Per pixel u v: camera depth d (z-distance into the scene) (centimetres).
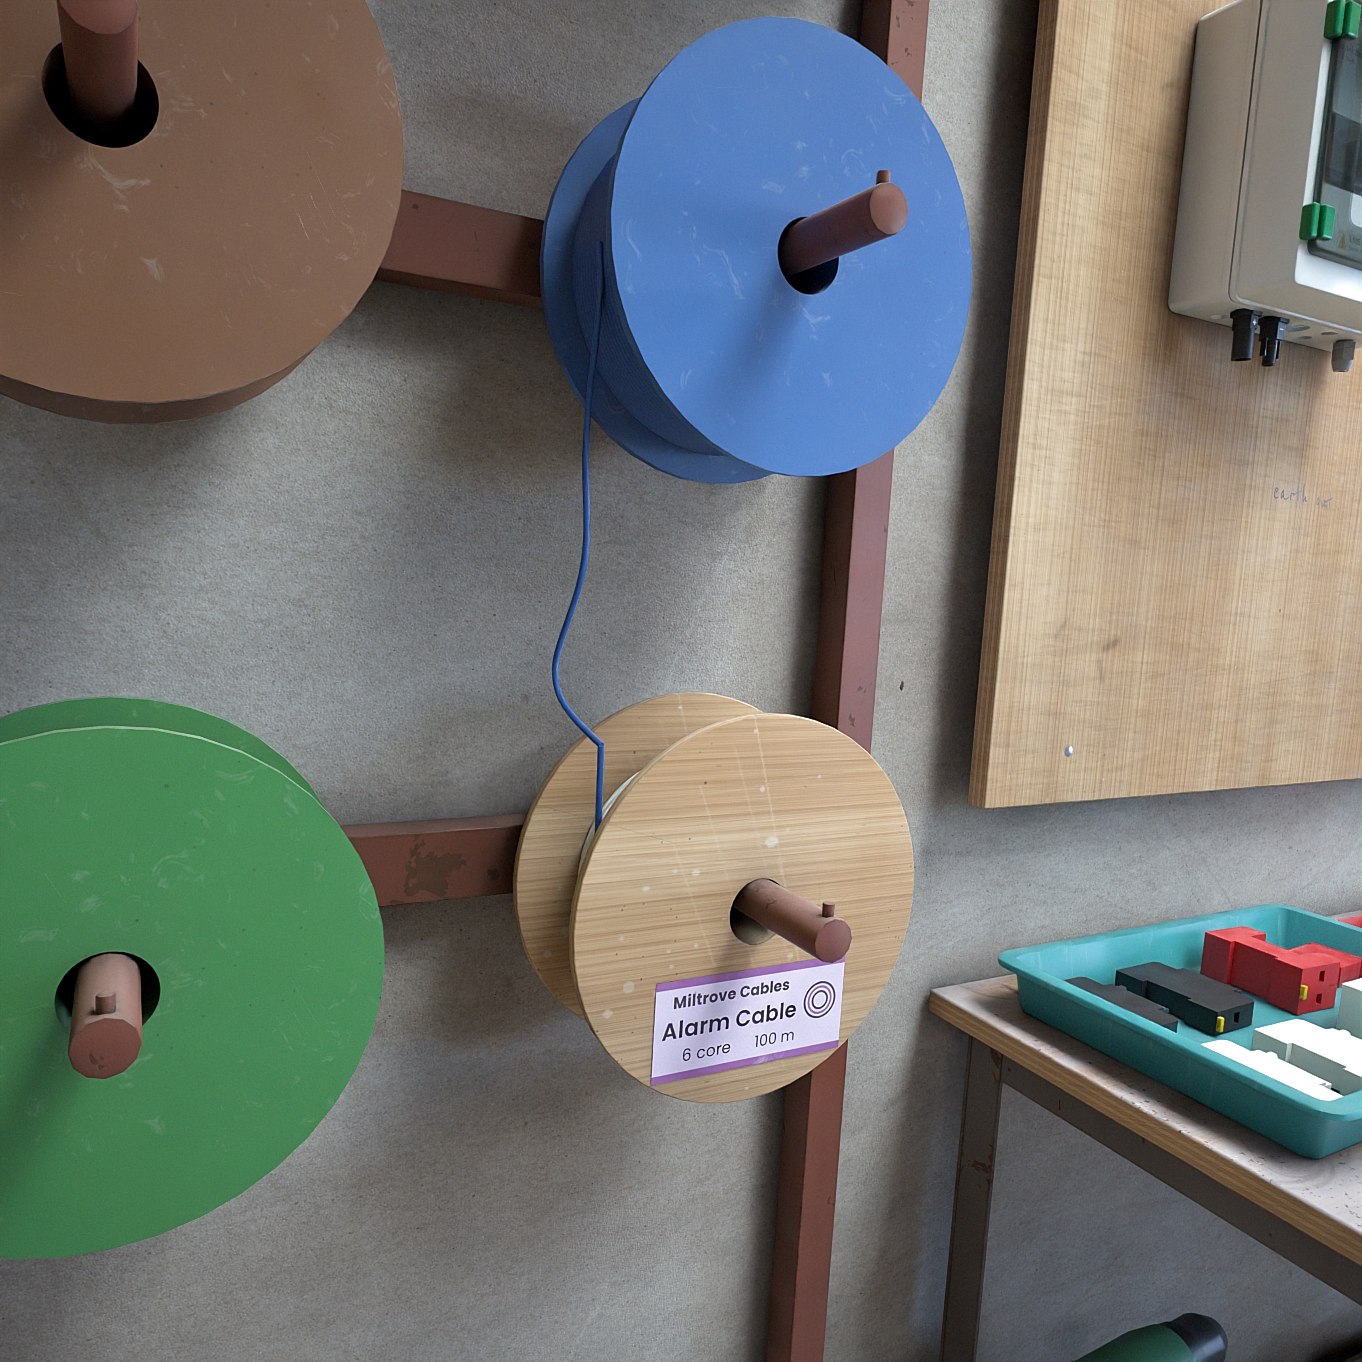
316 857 42.9
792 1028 56.4
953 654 76.8
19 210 35.5
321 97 39.4
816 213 48.6
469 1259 64.6
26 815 37.9
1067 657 76.2
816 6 64.6
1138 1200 96.0
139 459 50.6
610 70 59.1
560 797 57.3
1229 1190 60.5
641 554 63.8
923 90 69.1
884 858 58.0
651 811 50.6
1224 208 72.2
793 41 48.3
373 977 44.7
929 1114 81.9
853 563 67.1
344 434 54.9
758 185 48.5
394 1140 61.2
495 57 56.1
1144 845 89.9
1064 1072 68.0
